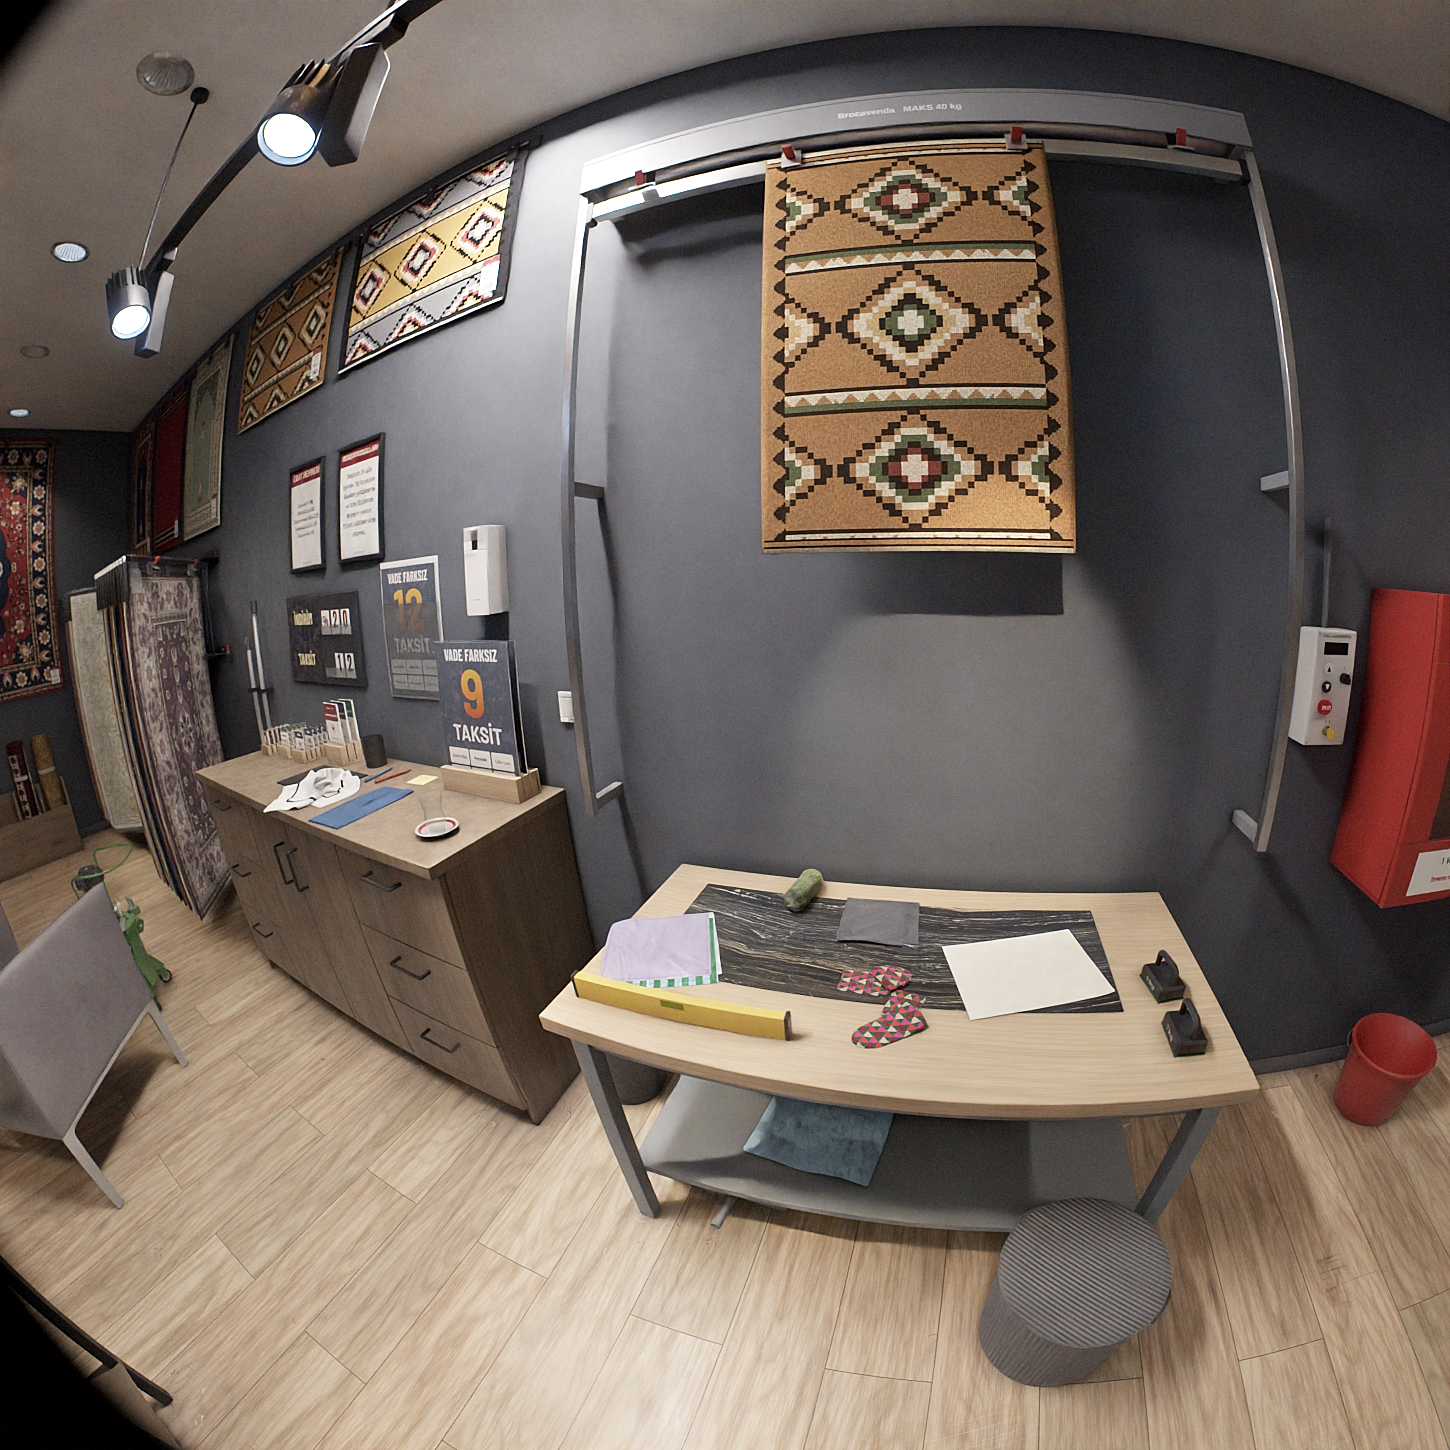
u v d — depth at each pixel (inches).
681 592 52.06
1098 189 38.12
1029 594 46.13
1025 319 36.84
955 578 47.12
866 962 40.30
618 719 55.72
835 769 52.01
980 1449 16.12
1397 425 35.81
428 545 57.70
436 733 62.04
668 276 47.06
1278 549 40.89
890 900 48.93
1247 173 30.11
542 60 35.76
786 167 37.51
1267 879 45.47
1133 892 48.43
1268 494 40.30
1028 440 38.50
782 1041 32.13
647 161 39.05
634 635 53.77
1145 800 46.89
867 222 37.51
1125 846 47.91
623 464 51.11
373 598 61.21
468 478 55.05
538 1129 46.08
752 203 44.27
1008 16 33.92
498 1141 43.11
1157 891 47.95
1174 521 42.59
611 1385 20.33
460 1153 40.10
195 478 69.79
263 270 52.77
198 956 53.58
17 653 51.69
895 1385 22.41
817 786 52.64
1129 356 40.86
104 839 73.21
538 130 46.27
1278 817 44.42
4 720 47.28
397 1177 34.37
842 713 50.98
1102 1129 40.45
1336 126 29.80
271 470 63.69
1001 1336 22.70
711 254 45.93
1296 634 36.71
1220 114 28.74
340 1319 16.94
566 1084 52.85
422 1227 29.91
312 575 63.89
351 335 55.28
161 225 30.00
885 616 48.80
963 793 50.06
